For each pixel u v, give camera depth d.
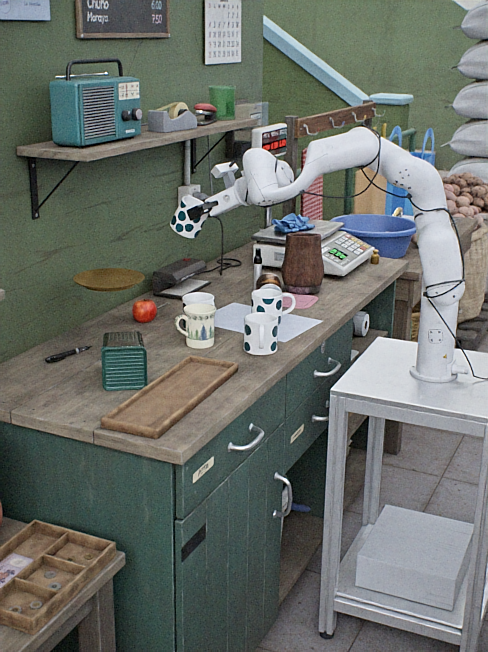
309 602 2.619
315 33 9.485
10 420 1.847
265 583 2.266
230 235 3.154
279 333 2.322
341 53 9.427
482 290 4.661
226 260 3.043
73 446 1.816
